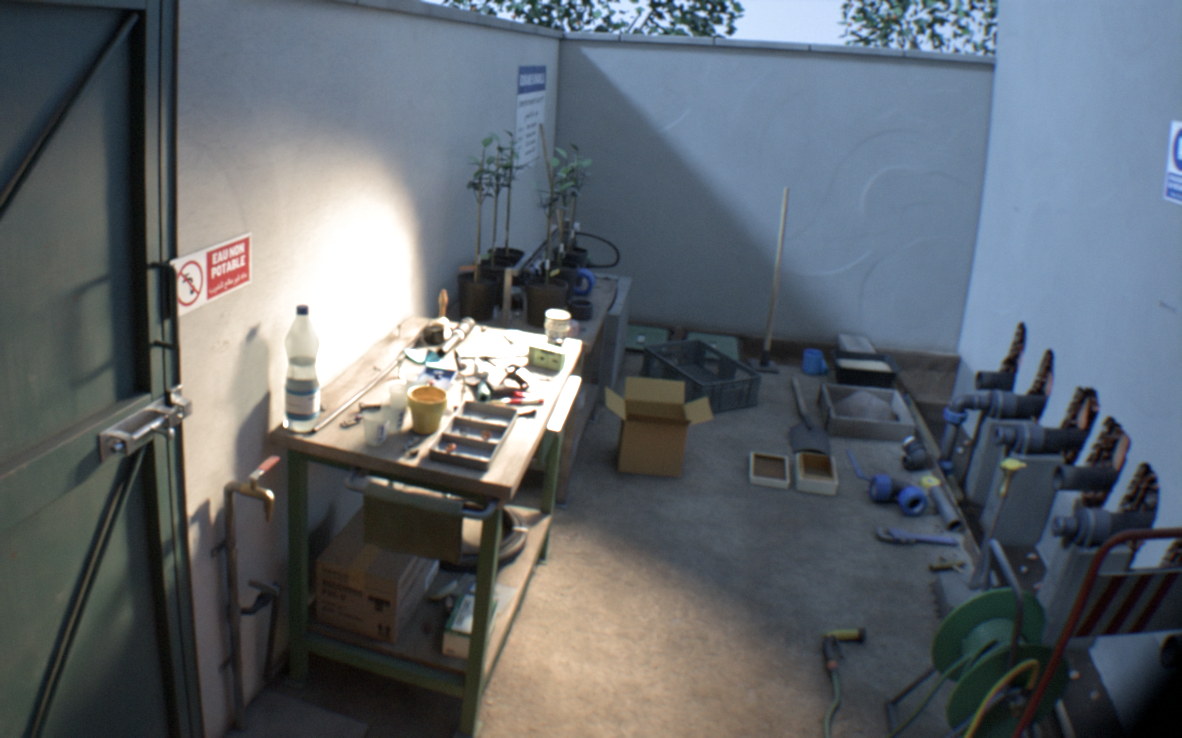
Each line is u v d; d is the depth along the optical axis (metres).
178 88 1.498
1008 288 3.713
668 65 5.041
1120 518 1.984
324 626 1.996
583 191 5.342
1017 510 2.750
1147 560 1.799
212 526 1.695
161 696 1.583
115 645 1.435
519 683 1.997
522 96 4.310
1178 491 1.736
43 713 1.211
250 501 1.852
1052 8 3.333
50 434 1.276
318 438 1.862
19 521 1.161
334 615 1.996
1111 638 1.845
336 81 2.143
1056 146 3.250
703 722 1.778
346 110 2.216
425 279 2.984
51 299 1.273
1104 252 2.646
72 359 1.326
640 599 2.364
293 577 1.949
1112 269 2.554
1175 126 2.127
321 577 1.998
